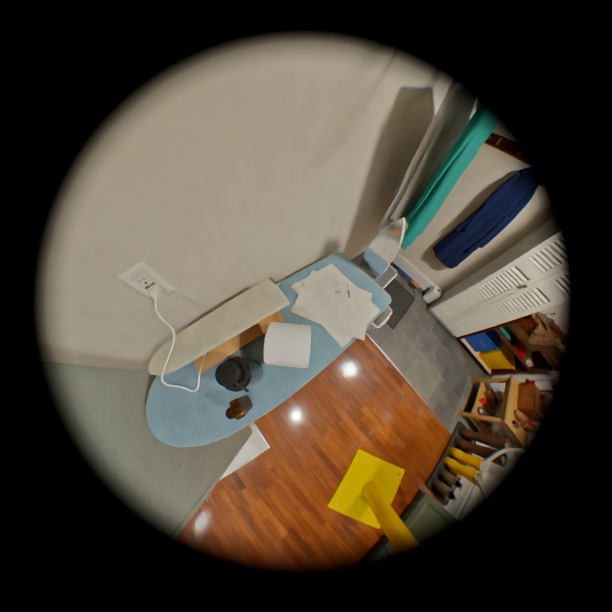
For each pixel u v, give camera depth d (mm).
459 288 1098
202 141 135
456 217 939
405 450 776
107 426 174
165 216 179
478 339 1036
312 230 481
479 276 877
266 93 122
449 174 258
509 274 613
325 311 461
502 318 749
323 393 1042
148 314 277
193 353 275
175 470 248
